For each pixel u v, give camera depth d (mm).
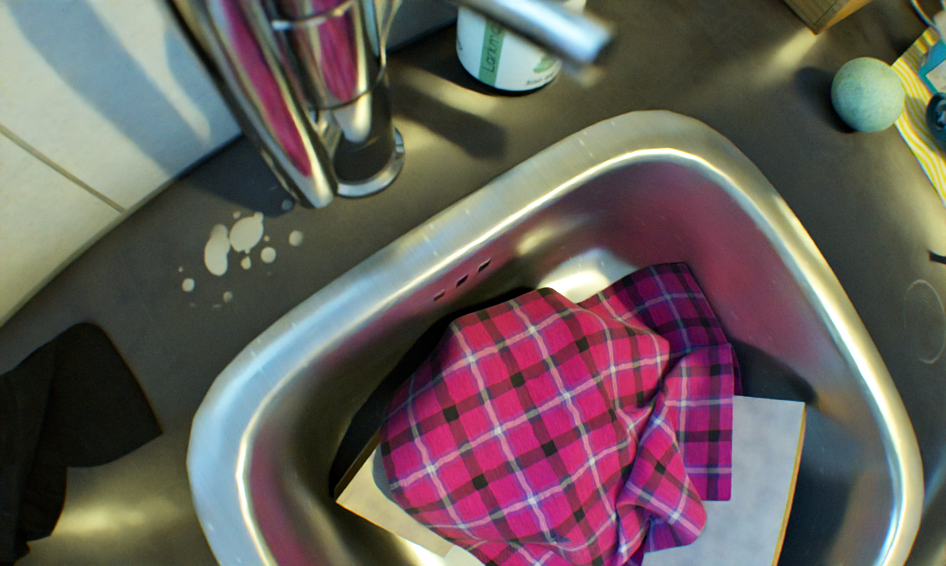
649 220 354
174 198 238
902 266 272
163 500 199
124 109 176
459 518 307
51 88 137
